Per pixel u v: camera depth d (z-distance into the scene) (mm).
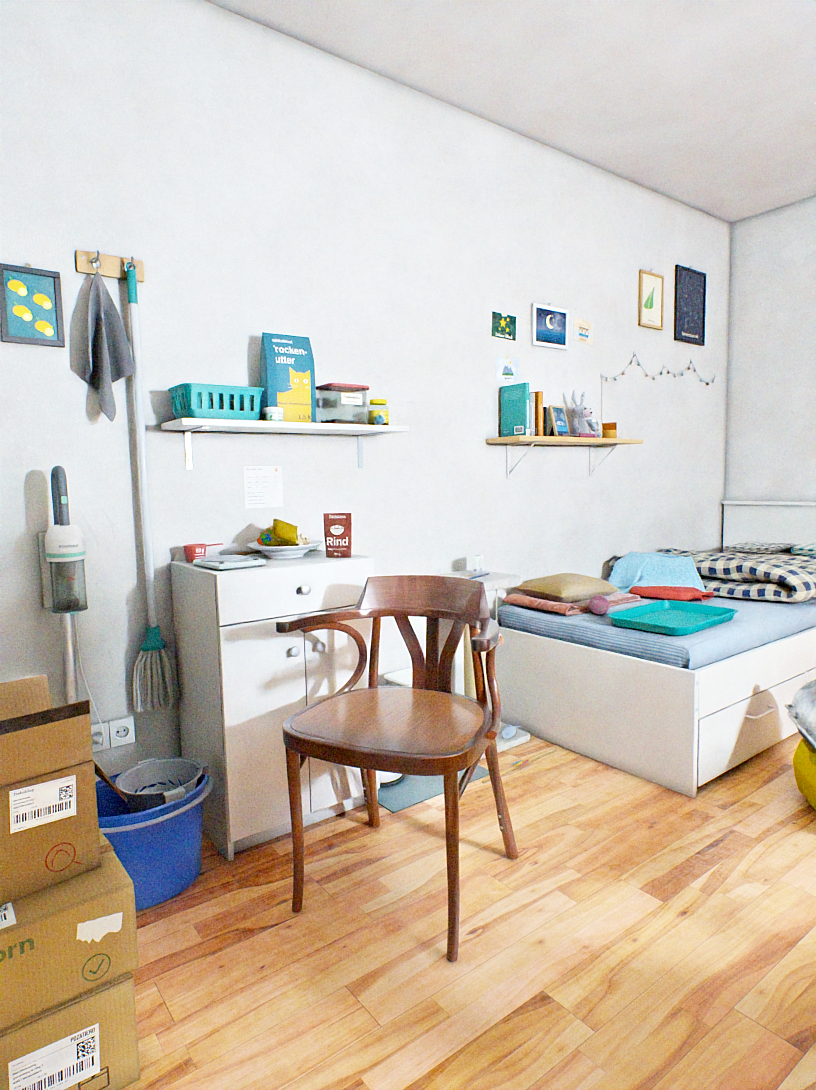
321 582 1907
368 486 2460
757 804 2046
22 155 1736
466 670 2562
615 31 2175
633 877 1691
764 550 3468
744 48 2278
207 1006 1306
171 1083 1140
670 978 1350
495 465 2850
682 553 3473
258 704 1810
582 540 3239
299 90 2195
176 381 2012
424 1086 1123
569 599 2645
